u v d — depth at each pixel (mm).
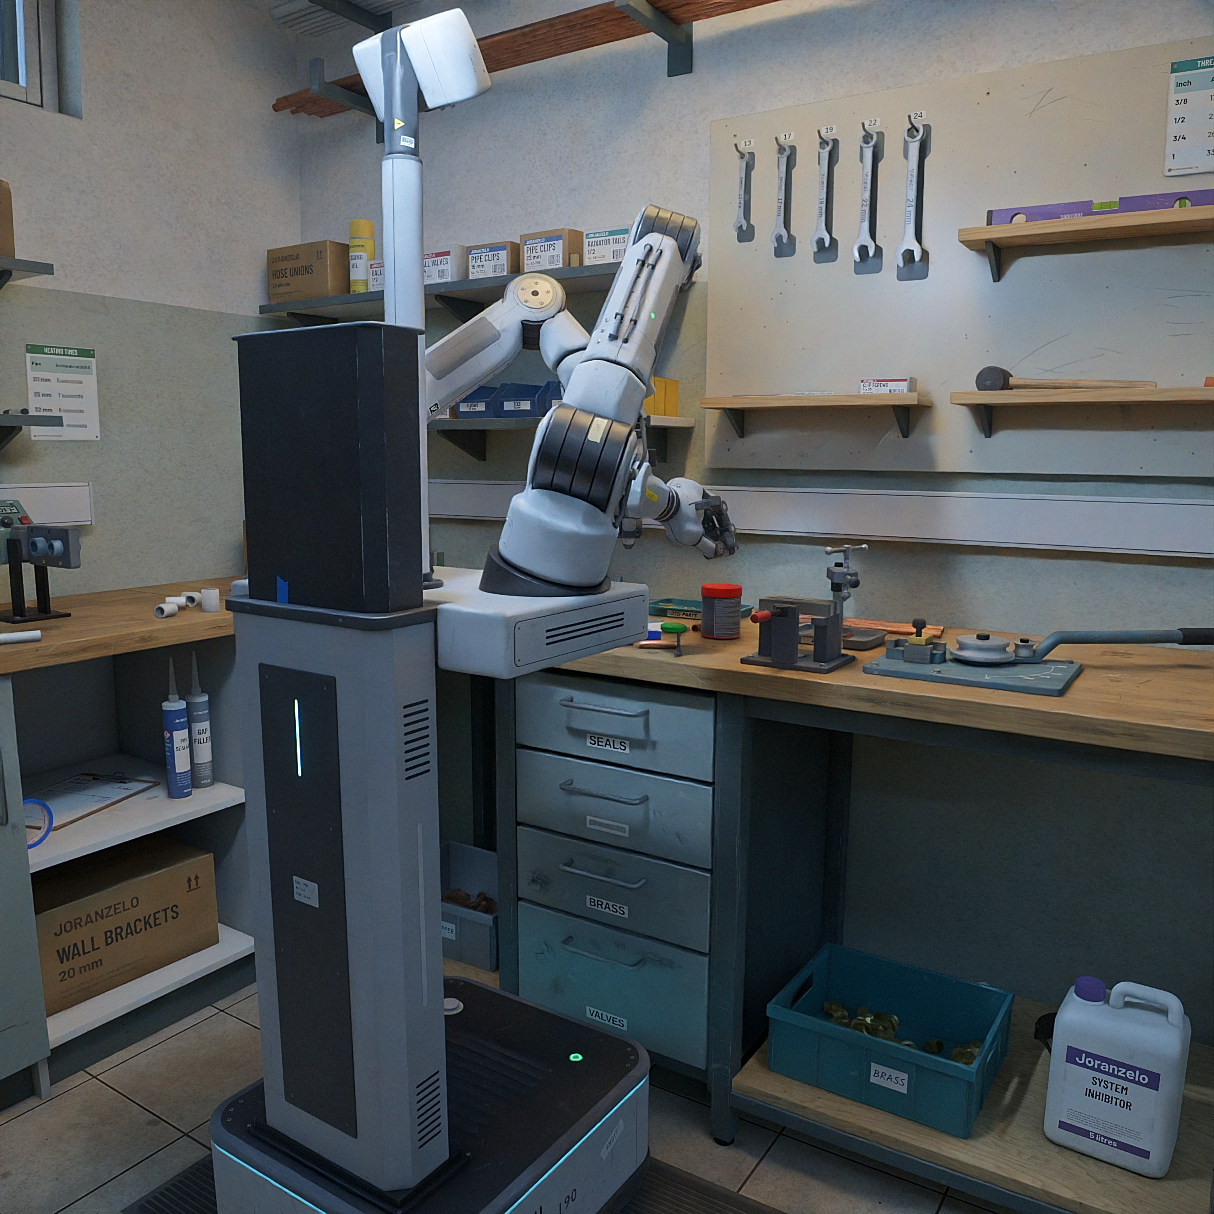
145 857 2191
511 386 2349
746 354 2139
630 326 1320
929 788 2075
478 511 2581
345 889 1216
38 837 1888
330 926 1238
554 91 2344
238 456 2753
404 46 1242
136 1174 1662
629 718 1744
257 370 1208
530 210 2424
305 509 1191
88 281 2347
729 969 1702
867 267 1975
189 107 2522
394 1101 1239
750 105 2092
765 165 2061
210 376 2655
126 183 2401
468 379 1577
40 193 2230
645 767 1739
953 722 1412
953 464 1937
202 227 2590
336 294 2601
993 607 1959
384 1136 1243
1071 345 1796
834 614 1604
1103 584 1846
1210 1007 1833
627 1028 1835
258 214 2731
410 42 1233
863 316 1993
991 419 1881
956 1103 1567
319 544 1185
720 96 2125
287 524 1212
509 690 1885
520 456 2535
